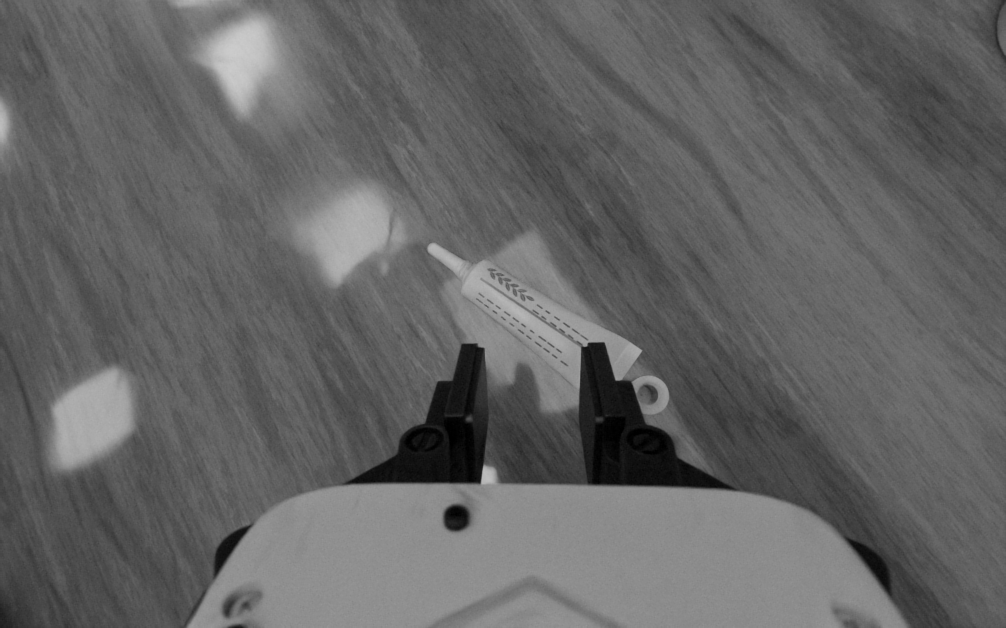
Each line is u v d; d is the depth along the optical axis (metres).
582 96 0.230
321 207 0.246
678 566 0.070
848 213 0.202
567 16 0.237
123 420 0.248
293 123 0.256
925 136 0.201
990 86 0.199
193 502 0.235
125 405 0.250
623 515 0.078
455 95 0.242
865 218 0.201
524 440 0.212
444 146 0.239
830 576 0.069
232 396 0.240
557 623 0.064
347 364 0.231
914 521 0.183
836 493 0.188
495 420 0.215
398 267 0.234
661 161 0.219
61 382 0.258
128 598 0.234
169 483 0.239
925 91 0.203
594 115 0.227
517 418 0.214
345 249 0.240
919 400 0.188
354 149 0.247
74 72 0.288
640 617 0.063
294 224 0.247
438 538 0.076
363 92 0.251
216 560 0.100
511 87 0.237
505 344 0.219
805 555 0.071
